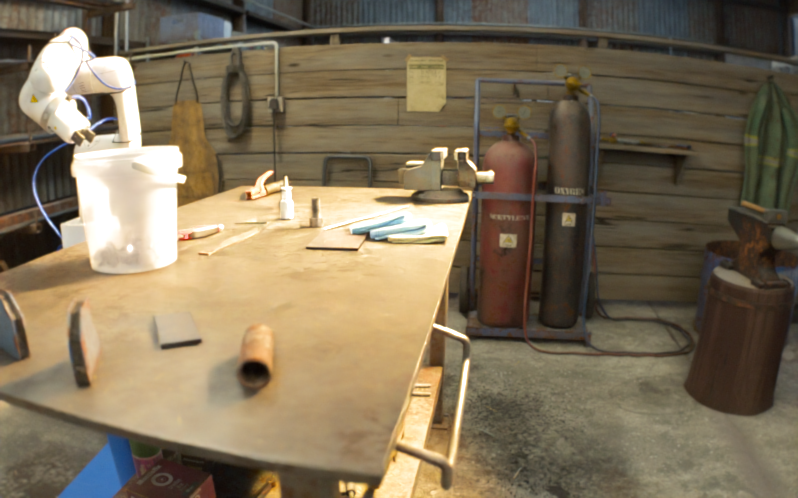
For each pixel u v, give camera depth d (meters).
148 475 0.972
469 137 3.007
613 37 2.722
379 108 3.064
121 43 3.371
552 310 2.642
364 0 7.260
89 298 0.773
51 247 3.069
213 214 1.437
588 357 2.426
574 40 6.855
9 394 0.472
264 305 0.764
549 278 2.628
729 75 2.618
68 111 0.907
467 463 1.688
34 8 2.654
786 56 6.061
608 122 2.835
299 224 1.302
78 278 0.870
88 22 2.912
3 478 1.406
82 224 1.241
